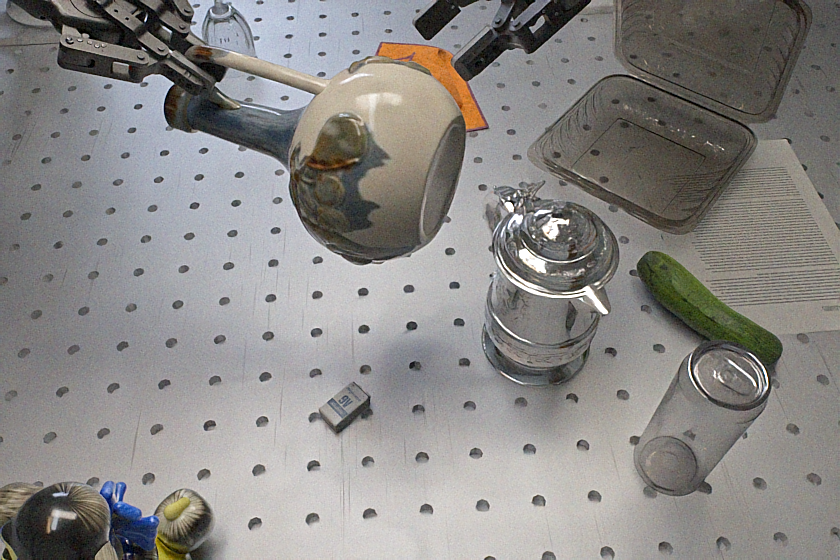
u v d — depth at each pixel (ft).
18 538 1.422
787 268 2.582
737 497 2.067
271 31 3.543
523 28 1.581
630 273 2.609
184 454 2.170
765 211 2.755
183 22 1.799
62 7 1.641
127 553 1.666
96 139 3.063
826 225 2.707
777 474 2.108
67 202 2.833
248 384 2.317
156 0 1.763
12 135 3.086
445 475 2.119
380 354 2.380
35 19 3.477
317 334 2.479
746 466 2.124
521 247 1.922
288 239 2.699
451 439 2.189
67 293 2.554
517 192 1.980
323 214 1.645
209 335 2.436
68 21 1.645
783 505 2.051
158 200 2.834
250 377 2.333
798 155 2.947
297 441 2.192
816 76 3.268
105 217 2.781
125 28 1.695
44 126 3.120
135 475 2.131
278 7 3.675
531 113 3.132
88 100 3.227
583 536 2.004
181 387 2.313
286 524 2.035
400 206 1.627
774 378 2.306
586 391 2.285
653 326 2.436
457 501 2.070
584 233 1.881
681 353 2.368
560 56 3.386
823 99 3.166
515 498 2.073
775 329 2.421
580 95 3.205
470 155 2.972
